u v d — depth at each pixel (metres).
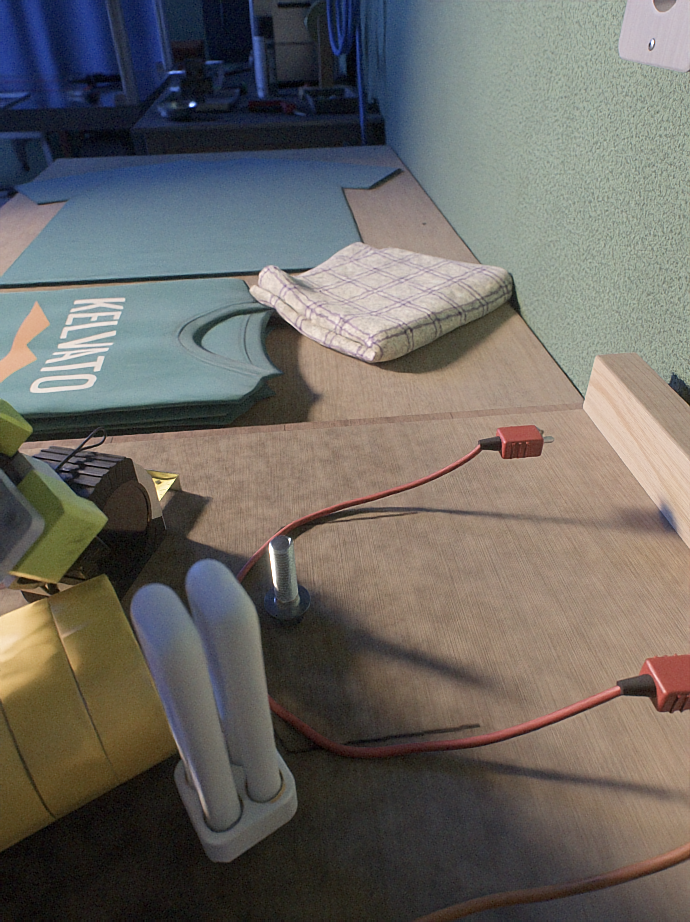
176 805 0.253
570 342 0.611
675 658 0.247
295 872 0.233
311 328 0.673
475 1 0.816
